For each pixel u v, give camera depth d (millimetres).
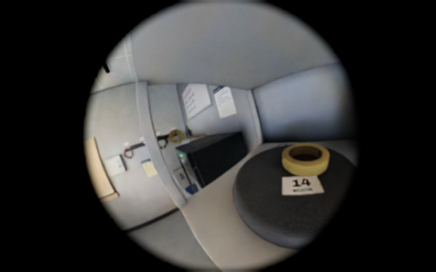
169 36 61
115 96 656
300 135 330
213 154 384
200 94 852
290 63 178
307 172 100
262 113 460
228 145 449
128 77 686
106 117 576
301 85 259
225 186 223
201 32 73
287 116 359
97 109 436
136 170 884
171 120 1352
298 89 276
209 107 818
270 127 447
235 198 135
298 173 114
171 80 176
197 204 170
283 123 385
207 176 353
